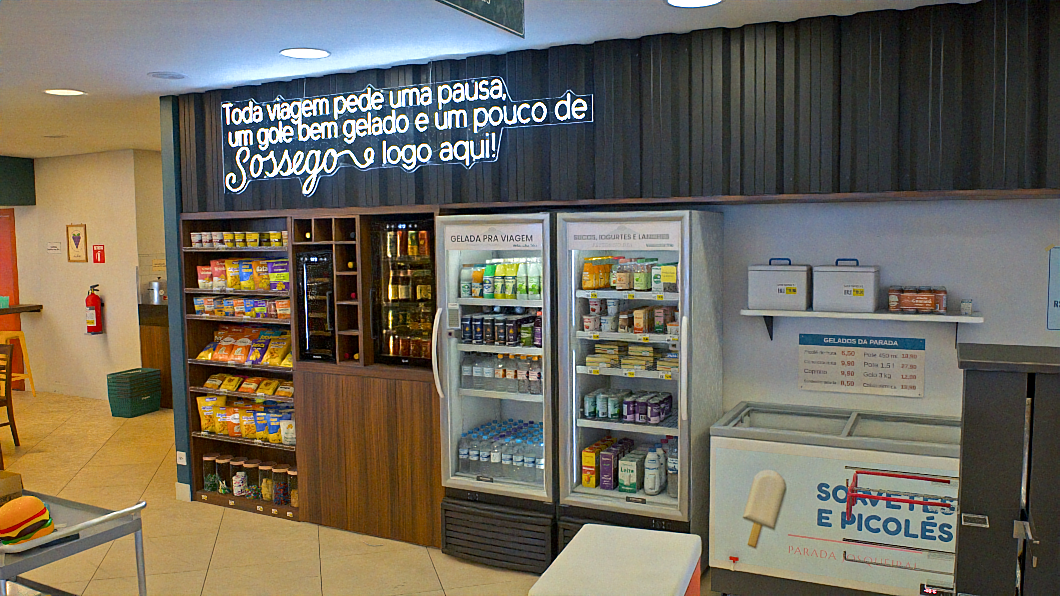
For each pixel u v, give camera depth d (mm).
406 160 4560
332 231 4912
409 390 4748
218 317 5388
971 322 4003
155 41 3897
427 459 4731
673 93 3934
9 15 3345
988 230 3937
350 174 4844
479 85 4320
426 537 4780
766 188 3766
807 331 4358
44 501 2948
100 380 9188
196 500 5633
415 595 4146
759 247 4435
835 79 3607
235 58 4330
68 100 5499
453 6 1813
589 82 4148
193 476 5620
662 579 1722
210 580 4327
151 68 4527
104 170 8877
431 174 4558
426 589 4216
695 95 3876
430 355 4839
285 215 5070
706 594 4114
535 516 4338
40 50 4000
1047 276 3837
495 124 4300
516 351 4453
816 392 4362
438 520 4732
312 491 5142
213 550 4752
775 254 4401
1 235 9620
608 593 1659
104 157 8861
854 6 3440
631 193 4099
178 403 5597
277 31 3772
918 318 3863
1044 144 3269
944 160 3427
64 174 9194
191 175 5390
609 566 1794
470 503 4521
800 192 3700
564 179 4208
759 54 3730
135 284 8790
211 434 5510
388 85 4688
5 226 9619
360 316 4862
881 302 4182
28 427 7831
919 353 4112
